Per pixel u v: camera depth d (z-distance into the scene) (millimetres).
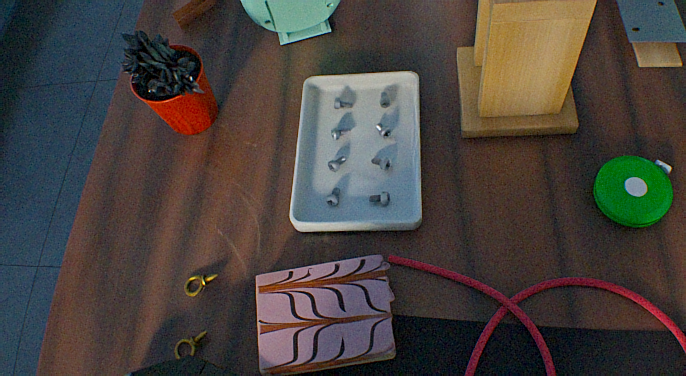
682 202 349
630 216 338
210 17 495
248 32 479
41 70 1686
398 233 367
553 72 342
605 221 351
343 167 395
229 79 455
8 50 1767
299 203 382
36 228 1394
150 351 350
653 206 338
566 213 357
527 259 346
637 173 350
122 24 1732
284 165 406
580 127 387
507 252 350
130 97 460
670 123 379
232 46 473
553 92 360
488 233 358
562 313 327
